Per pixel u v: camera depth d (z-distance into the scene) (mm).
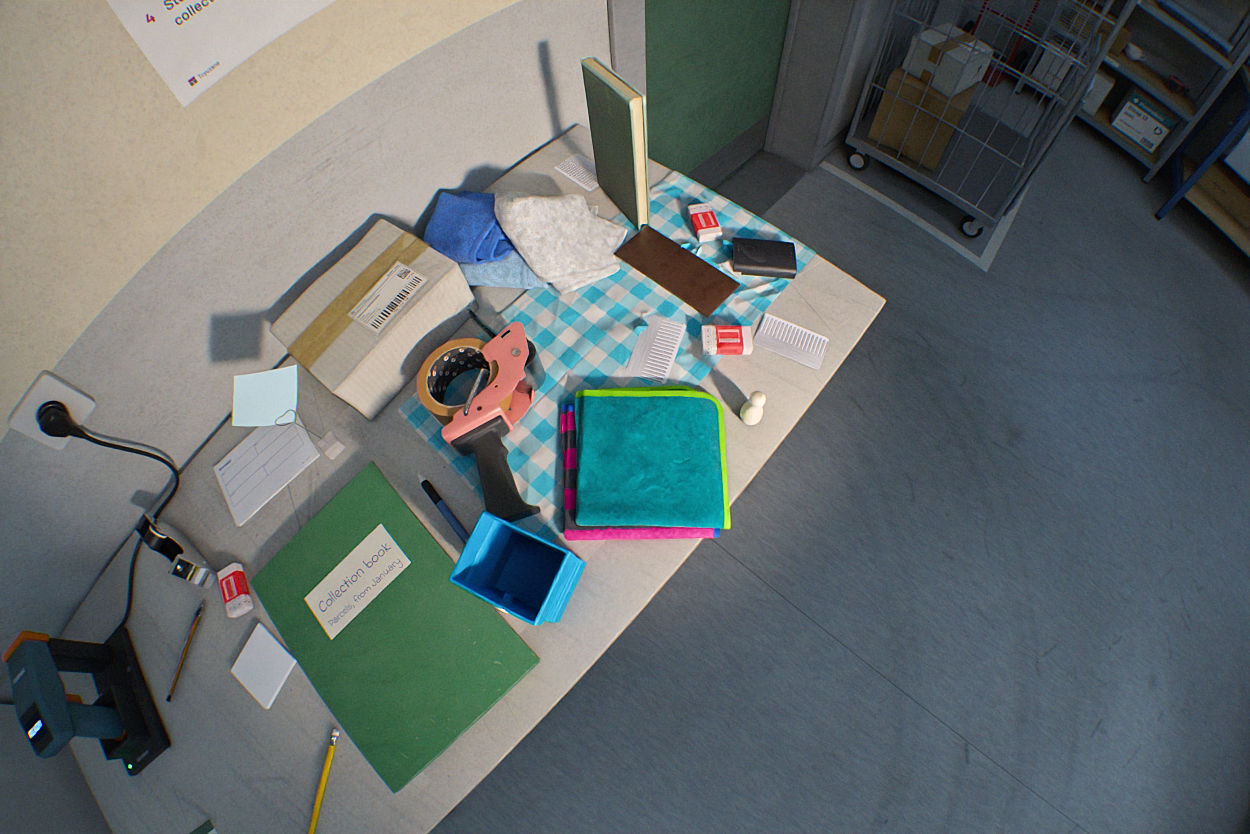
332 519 537
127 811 392
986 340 1593
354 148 544
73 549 475
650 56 1109
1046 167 1990
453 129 643
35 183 261
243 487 566
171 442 557
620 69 783
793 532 1371
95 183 315
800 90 1630
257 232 508
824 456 1452
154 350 472
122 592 512
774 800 1097
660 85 1217
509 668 474
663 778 1134
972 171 1714
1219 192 1633
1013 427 1464
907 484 1409
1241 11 1079
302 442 588
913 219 1815
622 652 1265
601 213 718
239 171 443
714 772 1136
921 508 1379
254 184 468
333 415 606
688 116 1413
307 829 412
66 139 266
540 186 747
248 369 612
